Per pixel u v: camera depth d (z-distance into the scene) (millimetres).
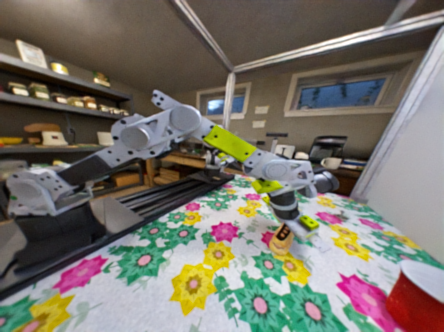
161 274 224
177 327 162
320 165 1004
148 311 175
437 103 403
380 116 1072
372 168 566
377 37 480
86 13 819
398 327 176
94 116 1706
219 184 686
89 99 1361
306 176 216
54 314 166
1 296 173
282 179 215
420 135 426
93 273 218
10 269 185
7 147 1021
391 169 501
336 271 251
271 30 852
